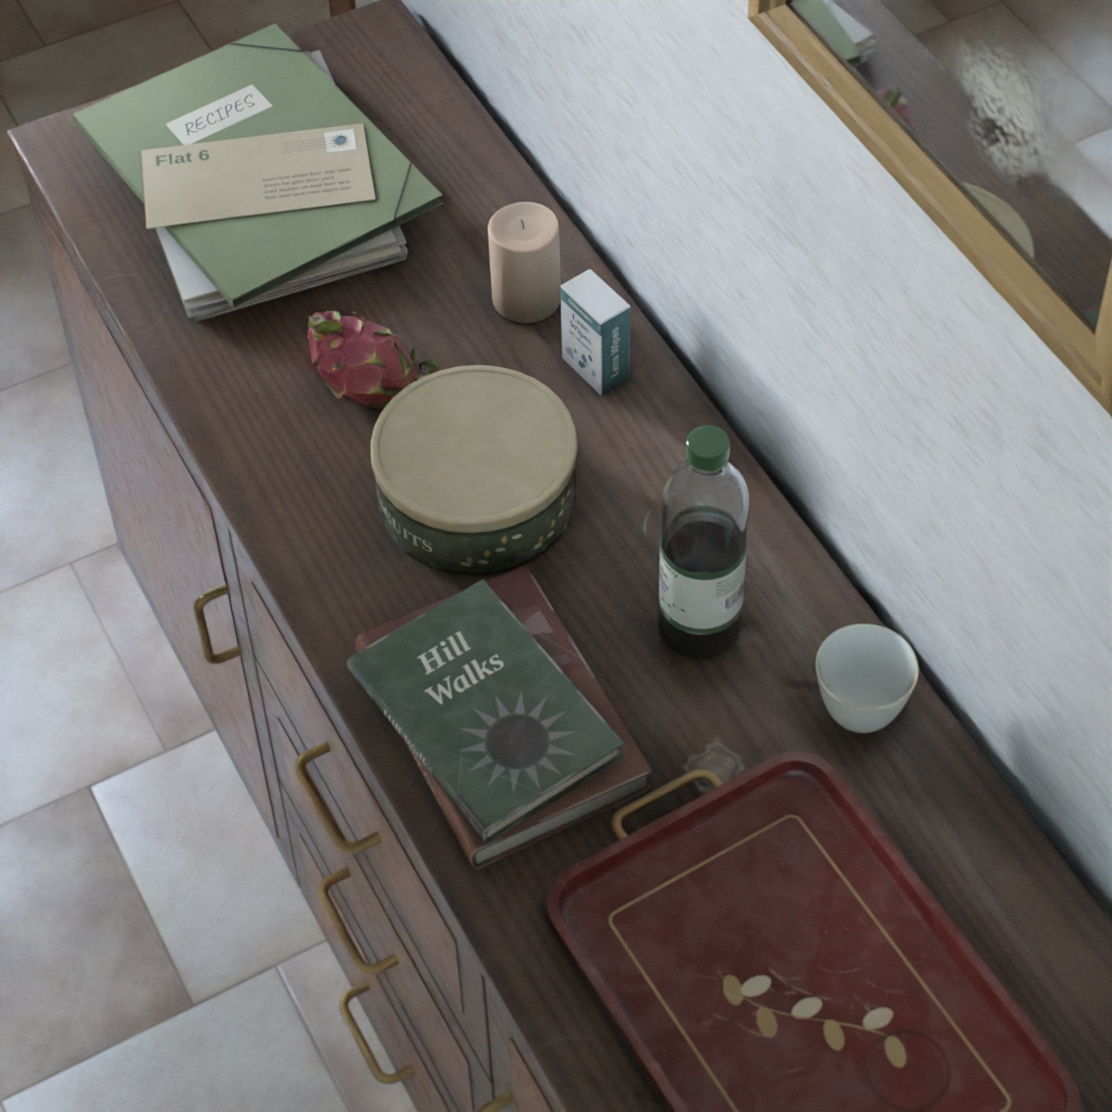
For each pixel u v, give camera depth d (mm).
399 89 2490
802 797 1924
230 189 2325
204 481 2148
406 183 2337
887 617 2073
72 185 2388
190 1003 2724
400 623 2003
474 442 2076
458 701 1928
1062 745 1859
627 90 2153
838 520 2089
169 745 2952
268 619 2143
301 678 2103
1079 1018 1802
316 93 2422
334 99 2417
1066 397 1649
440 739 1904
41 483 3225
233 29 3854
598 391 2210
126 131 2381
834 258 1898
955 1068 1771
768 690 1996
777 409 2119
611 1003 1782
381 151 2366
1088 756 1826
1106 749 1795
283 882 2827
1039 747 1898
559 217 2367
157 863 2842
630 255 2303
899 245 1789
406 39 2543
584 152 2309
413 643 1966
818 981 1817
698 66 1994
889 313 1847
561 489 2051
